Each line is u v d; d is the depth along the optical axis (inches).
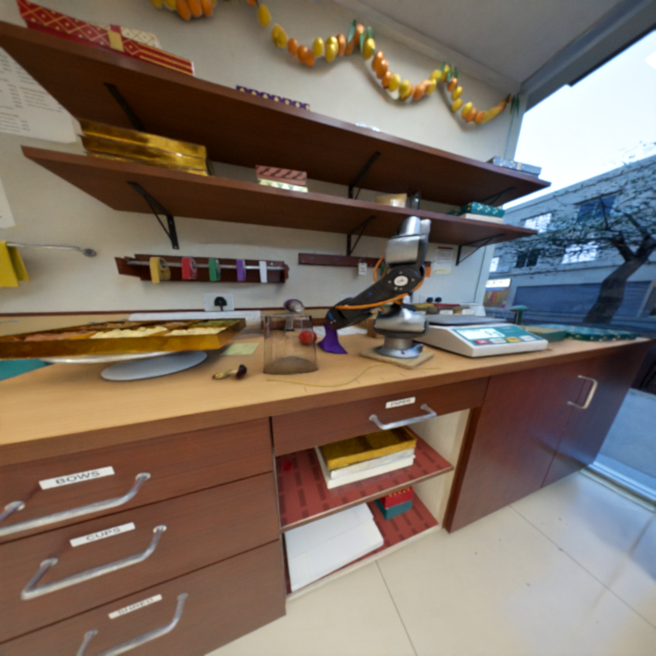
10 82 20.89
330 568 19.23
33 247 22.56
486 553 22.98
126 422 8.85
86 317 27.82
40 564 9.58
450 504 22.25
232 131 22.67
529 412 21.06
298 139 23.87
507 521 26.24
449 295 47.67
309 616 18.51
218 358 18.16
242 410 10.17
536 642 17.06
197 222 28.92
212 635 14.78
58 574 10.04
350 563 20.01
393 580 20.84
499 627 17.84
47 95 21.85
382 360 16.88
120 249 27.07
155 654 13.51
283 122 21.55
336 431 13.32
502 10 28.29
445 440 21.74
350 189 34.17
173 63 17.71
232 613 14.83
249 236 31.43
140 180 19.31
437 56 32.66
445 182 33.02
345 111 31.05
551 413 22.76
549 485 31.20
